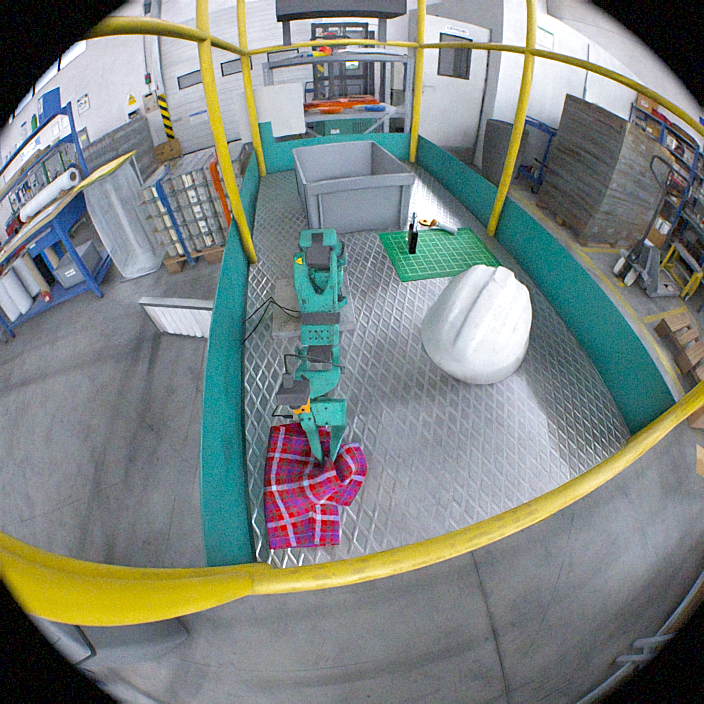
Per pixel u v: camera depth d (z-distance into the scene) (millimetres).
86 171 1389
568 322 594
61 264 1649
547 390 500
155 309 1398
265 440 454
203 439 314
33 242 1146
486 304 444
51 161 2814
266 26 2698
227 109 3859
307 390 347
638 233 2127
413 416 478
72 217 1395
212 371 388
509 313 442
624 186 1635
